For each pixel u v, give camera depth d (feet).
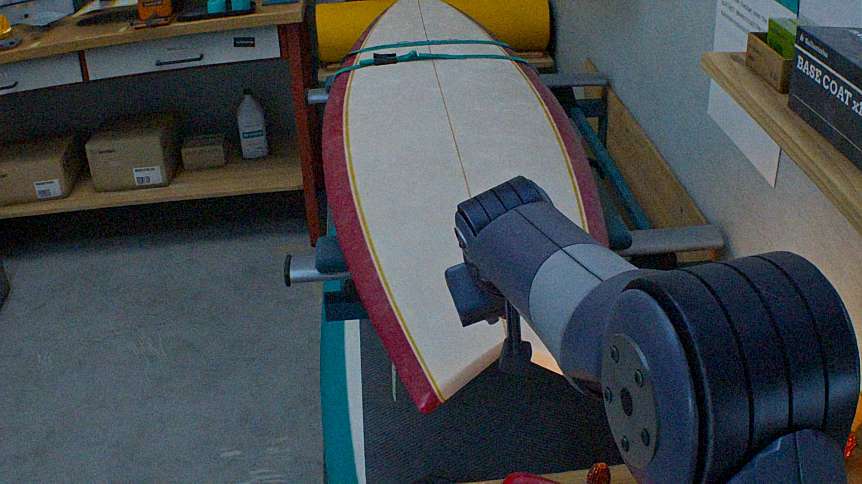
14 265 9.903
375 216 4.594
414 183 4.851
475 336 3.648
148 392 7.833
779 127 2.457
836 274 3.500
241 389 7.858
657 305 1.001
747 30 4.180
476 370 3.537
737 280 1.010
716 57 2.978
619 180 5.953
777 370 0.934
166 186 9.693
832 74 2.258
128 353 8.353
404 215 4.555
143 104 10.463
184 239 10.250
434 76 6.318
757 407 0.925
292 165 10.005
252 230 10.360
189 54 8.494
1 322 8.855
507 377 5.913
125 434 7.329
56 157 9.433
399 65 6.558
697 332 0.946
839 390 0.947
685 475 0.957
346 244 4.476
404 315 3.830
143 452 7.133
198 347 8.419
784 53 2.728
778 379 0.932
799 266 1.029
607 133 7.186
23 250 10.210
